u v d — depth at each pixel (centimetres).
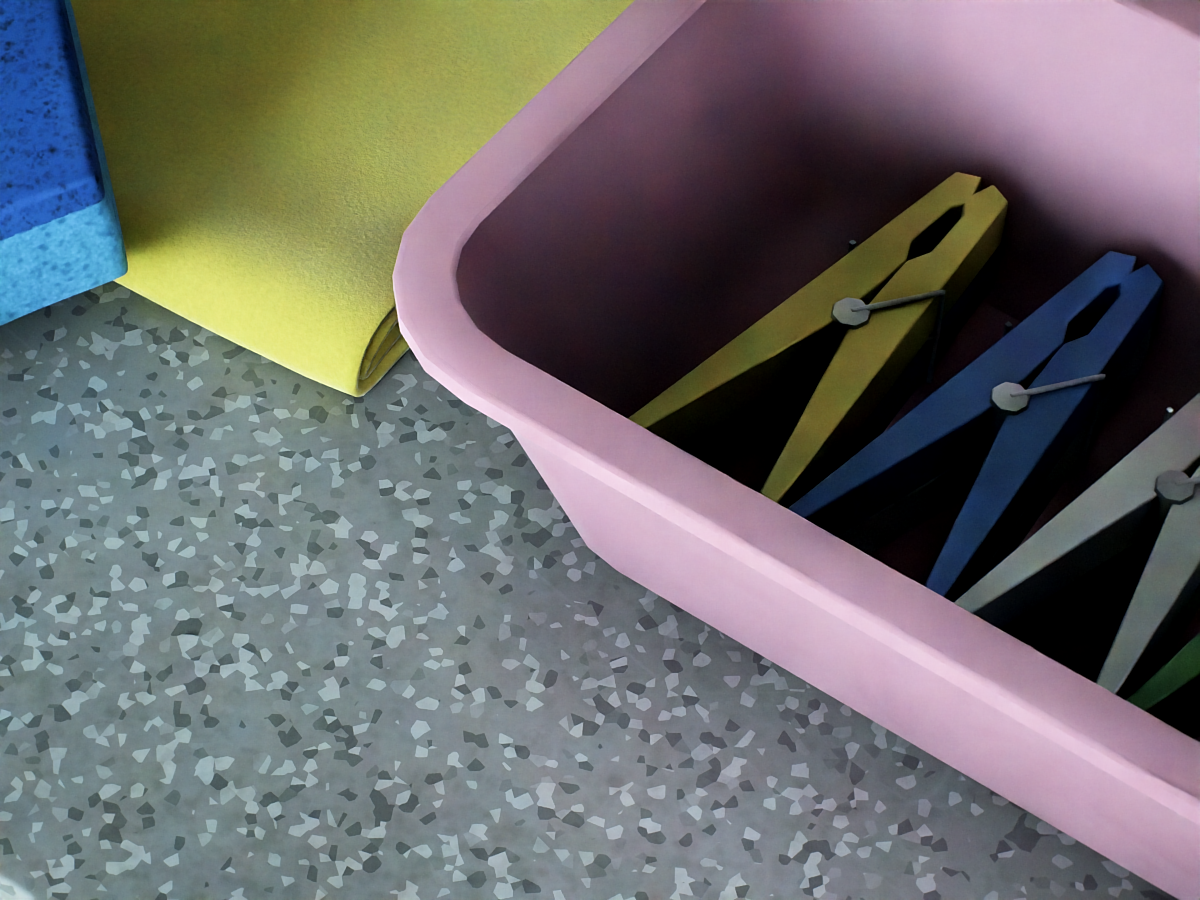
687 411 46.5
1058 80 48.3
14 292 48.8
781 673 46.2
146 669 46.3
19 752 45.3
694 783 45.0
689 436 47.0
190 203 51.2
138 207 51.0
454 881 44.0
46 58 49.1
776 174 50.2
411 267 43.4
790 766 45.2
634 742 45.5
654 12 46.7
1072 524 44.9
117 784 45.0
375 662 46.4
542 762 45.2
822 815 44.7
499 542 47.8
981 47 48.9
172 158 52.1
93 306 50.9
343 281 49.6
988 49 48.8
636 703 45.9
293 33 54.2
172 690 46.0
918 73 49.8
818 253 50.9
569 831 44.5
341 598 47.1
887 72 50.0
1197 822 38.0
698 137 47.9
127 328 50.6
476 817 44.6
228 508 48.2
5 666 46.3
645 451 41.3
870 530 46.6
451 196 44.2
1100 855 44.2
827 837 44.4
